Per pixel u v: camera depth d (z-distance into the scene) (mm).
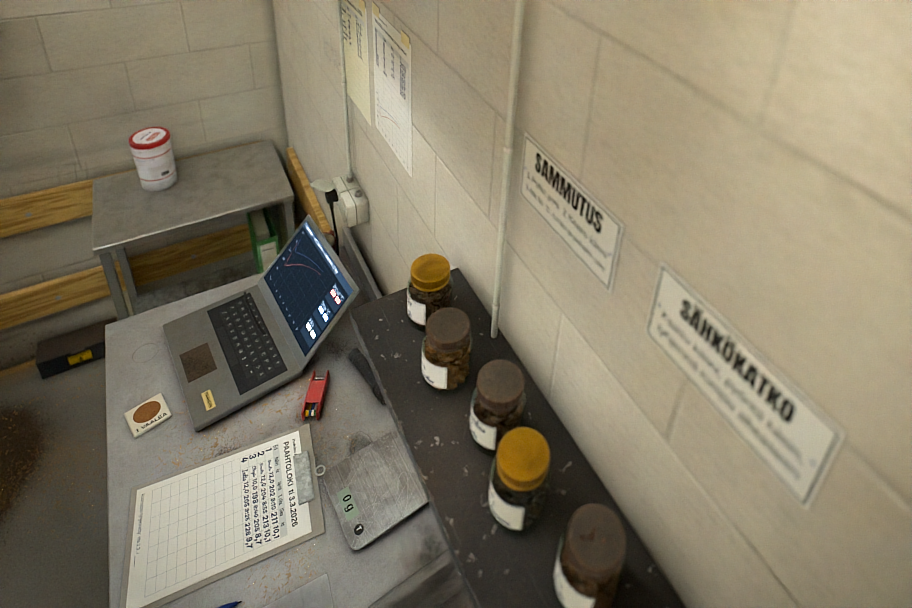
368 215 1579
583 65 655
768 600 556
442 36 967
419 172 1180
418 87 1102
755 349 513
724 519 589
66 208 2155
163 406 1323
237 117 2395
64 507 1912
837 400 454
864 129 399
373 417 1349
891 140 385
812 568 504
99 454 2060
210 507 1160
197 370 1389
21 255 2163
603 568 601
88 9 1967
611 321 697
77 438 2100
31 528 1855
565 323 790
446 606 1060
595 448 781
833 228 432
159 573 1062
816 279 451
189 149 2341
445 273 929
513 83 756
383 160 1379
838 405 454
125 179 2168
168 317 1534
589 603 616
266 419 1324
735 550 583
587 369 763
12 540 1824
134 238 1921
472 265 1031
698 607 650
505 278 925
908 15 363
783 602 540
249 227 2511
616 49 603
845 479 461
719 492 588
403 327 959
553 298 806
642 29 565
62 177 2132
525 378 898
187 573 1066
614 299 684
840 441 456
